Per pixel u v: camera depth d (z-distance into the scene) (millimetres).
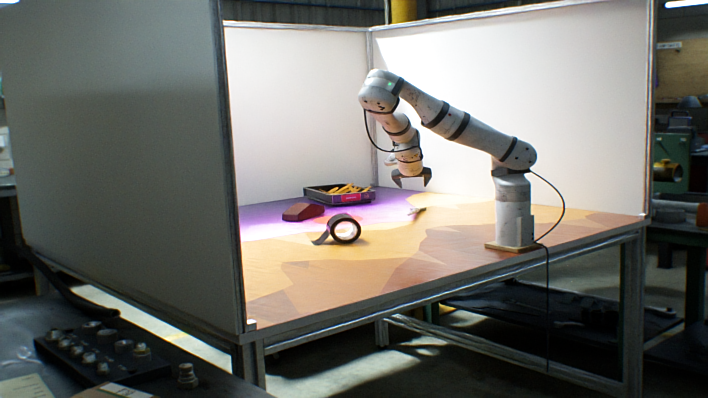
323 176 2999
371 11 6562
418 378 2929
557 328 3002
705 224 2455
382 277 1611
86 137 1667
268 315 1360
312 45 2890
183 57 1243
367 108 1683
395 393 2791
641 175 2226
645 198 2212
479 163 2721
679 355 2660
